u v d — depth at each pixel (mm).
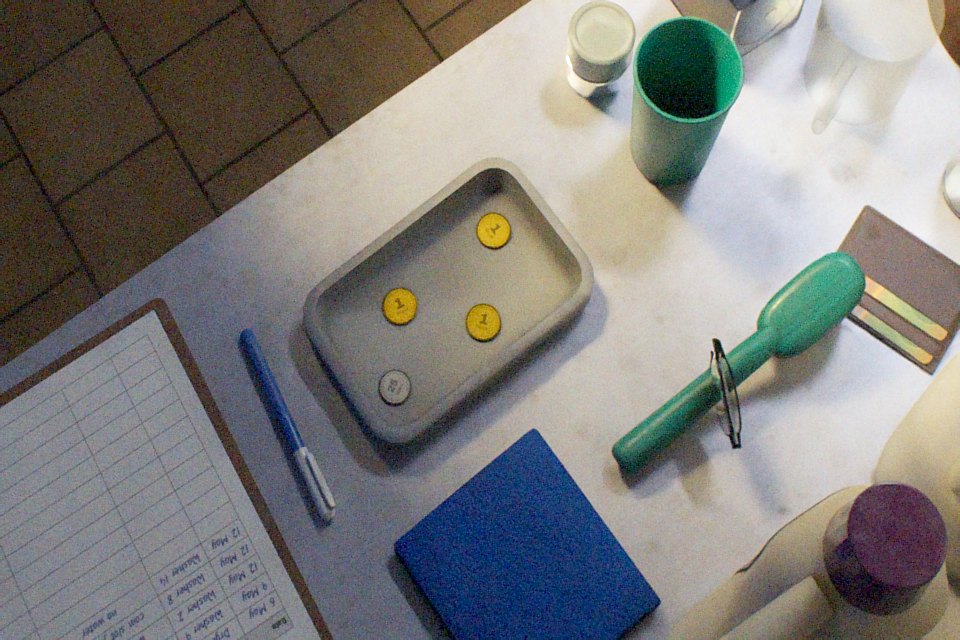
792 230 1086
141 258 2126
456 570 995
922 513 746
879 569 738
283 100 2206
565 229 1075
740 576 882
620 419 1042
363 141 1145
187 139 2195
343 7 2260
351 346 1076
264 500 1039
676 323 1066
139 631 1010
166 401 1073
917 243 1069
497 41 1169
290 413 1065
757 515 1008
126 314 1106
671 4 1168
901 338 1043
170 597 1017
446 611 985
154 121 2212
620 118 1133
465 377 1059
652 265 1085
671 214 1099
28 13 2306
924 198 1086
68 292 2115
